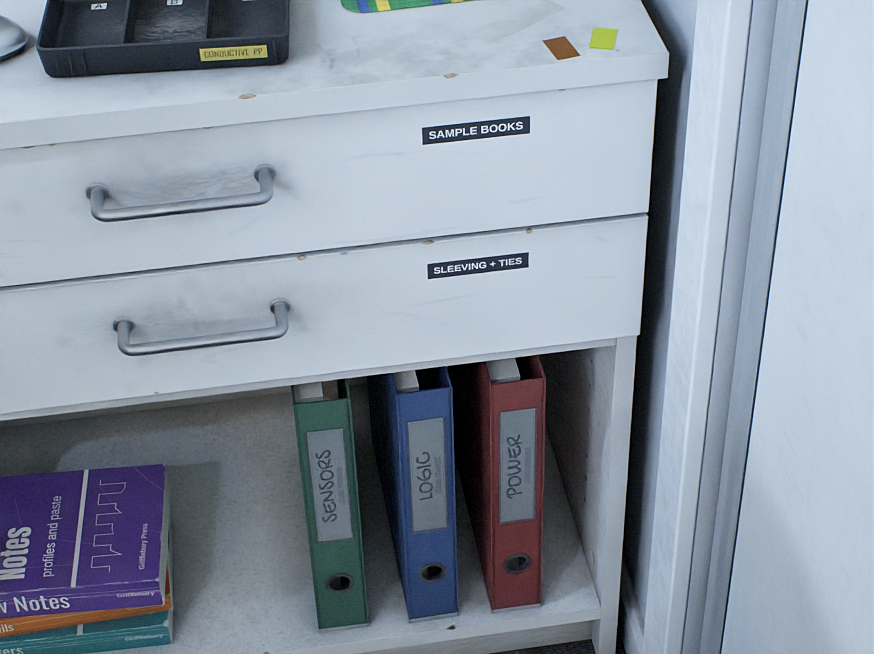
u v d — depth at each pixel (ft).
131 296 4.253
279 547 5.703
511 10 4.204
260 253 4.230
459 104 4.035
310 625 5.426
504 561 5.282
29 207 4.030
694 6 4.003
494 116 4.074
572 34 4.099
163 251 4.178
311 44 4.096
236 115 3.936
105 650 5.358
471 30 4.129
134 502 5.468
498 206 4.253
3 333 4.264
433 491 5.039
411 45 4.078
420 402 4.795
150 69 3.994
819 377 3.640
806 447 3.790
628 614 5.555
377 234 4.250
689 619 4.878
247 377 4.492
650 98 4.112
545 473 5.951
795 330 3.767
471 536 5.718
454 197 4.213
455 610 5.420
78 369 4.381
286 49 3.992
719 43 3.634
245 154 4.030
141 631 5.320
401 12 4.212
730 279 4.044
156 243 4.158
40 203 4.027
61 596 5.207
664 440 4.622
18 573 5.235
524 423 4.899
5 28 4.064
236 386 4.588
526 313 4.502
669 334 4.419
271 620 5.447
